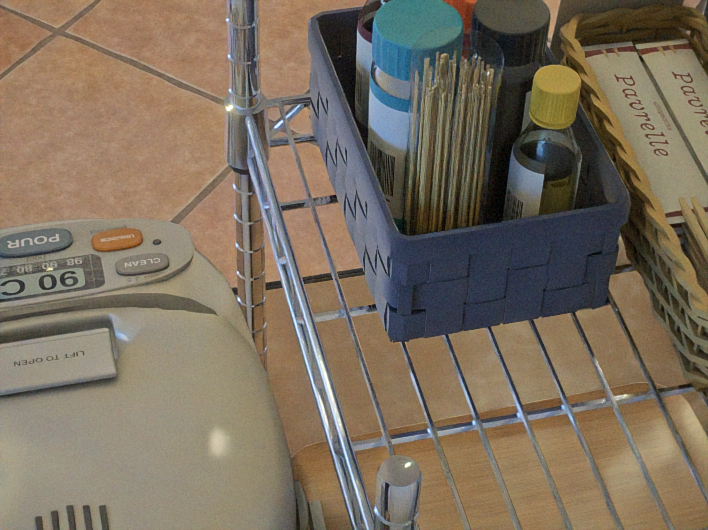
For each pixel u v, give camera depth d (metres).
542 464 0.764
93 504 0.761
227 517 0.762
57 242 0.915
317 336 0.819
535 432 1.191
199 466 0.781
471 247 0.775
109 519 0.755
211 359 0.838
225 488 0.774
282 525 0.774
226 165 2.517
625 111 0.877
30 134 2.558
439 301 0.799
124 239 0.916
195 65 2.692
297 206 0.894
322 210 2.448
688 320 0.785
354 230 0.856
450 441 1.182
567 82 0.768
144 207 2.444
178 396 0.814
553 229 0.781
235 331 0.868
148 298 0.876
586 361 1.280
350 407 1.241
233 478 0.779
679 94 0.888
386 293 0.802
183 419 0.802
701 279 0.809
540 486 1.156
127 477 0.773
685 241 0.825
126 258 0.902
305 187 0.898
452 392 1.254
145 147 2.542
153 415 0.802
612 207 0.783
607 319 1.314
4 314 0.864
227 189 2.477
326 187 2.485
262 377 0.841
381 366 1.272
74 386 0.815
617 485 1.158
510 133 0.848
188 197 2.462
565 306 0.826
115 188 2.473
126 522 0.755
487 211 0.883
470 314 0.813
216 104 2.622
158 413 0.803
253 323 1.072
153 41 2.736
